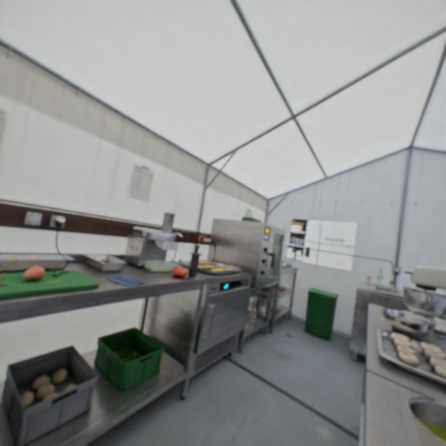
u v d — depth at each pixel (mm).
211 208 2787
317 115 2089
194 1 1125
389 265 2932
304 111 1957
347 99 1946
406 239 2862
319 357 2426
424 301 1206
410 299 1260
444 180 2729
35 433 952
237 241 2423
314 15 1263
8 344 1324
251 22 1255
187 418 1379
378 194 3111
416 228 2820
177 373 1499
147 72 1429
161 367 1537
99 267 1311
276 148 2530
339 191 3426
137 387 1320
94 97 1524
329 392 1854
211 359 1835
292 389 1811
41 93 1330
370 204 3150
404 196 2898
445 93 1977
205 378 1776
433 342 971
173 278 1421
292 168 3063
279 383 1861
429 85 1955
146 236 1605
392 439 403
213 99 1713
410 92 1995
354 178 3322
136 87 1522
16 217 1245
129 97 1592
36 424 951
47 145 1374
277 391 1757
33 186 1339
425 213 2788
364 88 1857
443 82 1887
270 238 2415
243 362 2091
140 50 1299
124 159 1791
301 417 1535
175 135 2061
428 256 2725
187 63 1410
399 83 1869
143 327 1925
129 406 1180
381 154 3079
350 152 2867
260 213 3976
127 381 1293
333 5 1233
